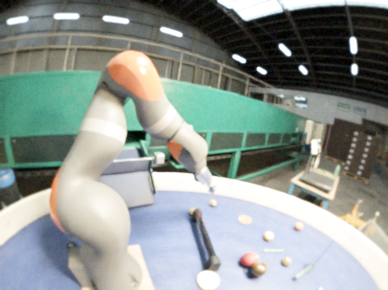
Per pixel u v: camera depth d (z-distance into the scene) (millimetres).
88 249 300
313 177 1580
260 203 1061
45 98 674
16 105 536
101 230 254
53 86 688
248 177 2275
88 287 292
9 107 498
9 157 554
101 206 275
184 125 560
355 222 1053
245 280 455
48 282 223
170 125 520
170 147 628
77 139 305
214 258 506
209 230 770
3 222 266
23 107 578
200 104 1406
